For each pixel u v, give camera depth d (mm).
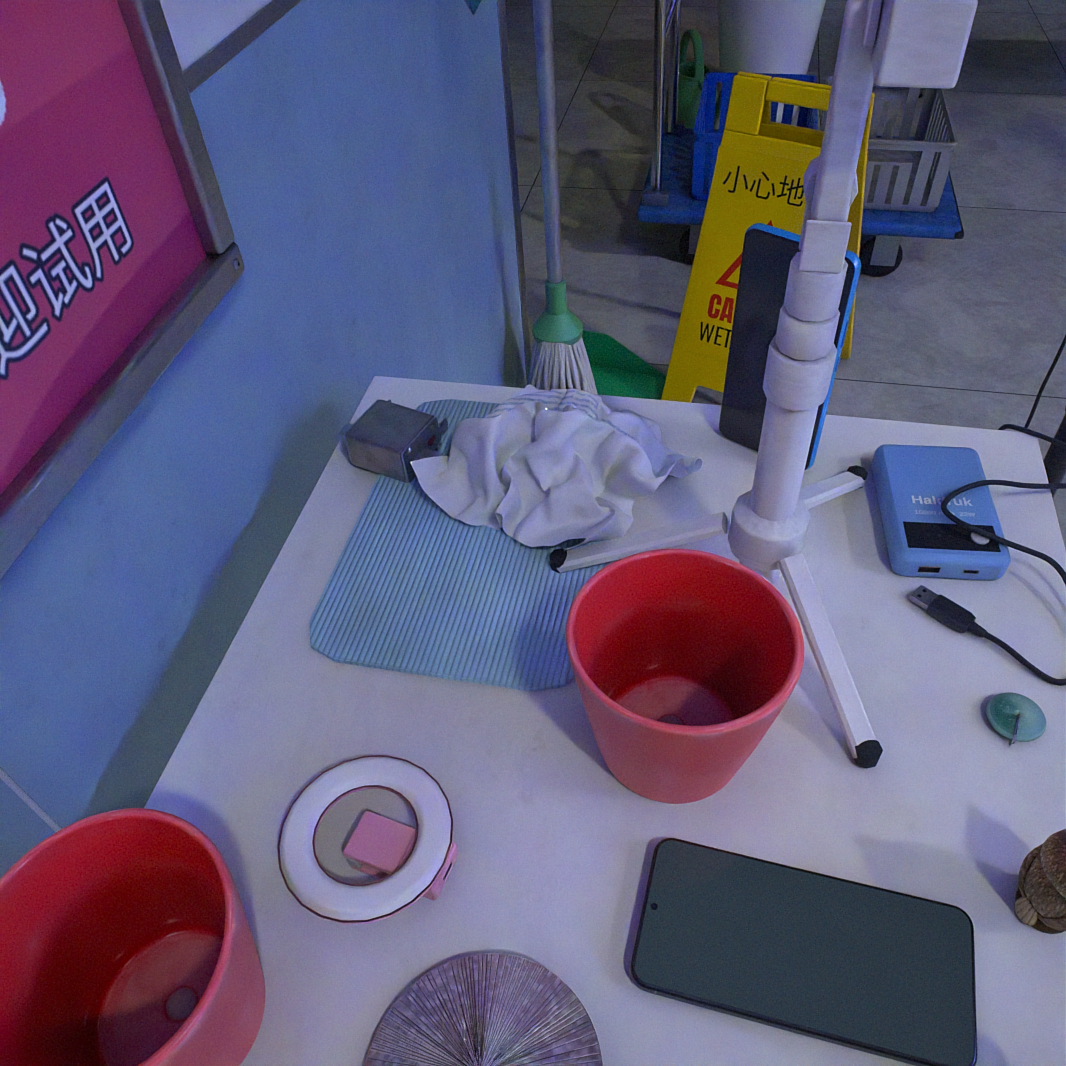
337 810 464
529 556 572
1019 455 615
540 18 987
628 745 405
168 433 538
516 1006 384
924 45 284
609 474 589
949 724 477
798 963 391
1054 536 563
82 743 491
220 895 377
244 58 569
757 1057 375
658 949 398
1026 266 2115
